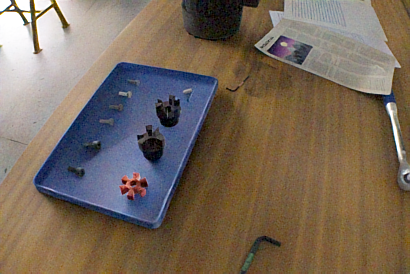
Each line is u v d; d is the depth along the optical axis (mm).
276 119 533
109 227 418
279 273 374
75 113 554
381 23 767
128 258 392
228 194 446
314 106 552
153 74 605
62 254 394
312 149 492
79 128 524
